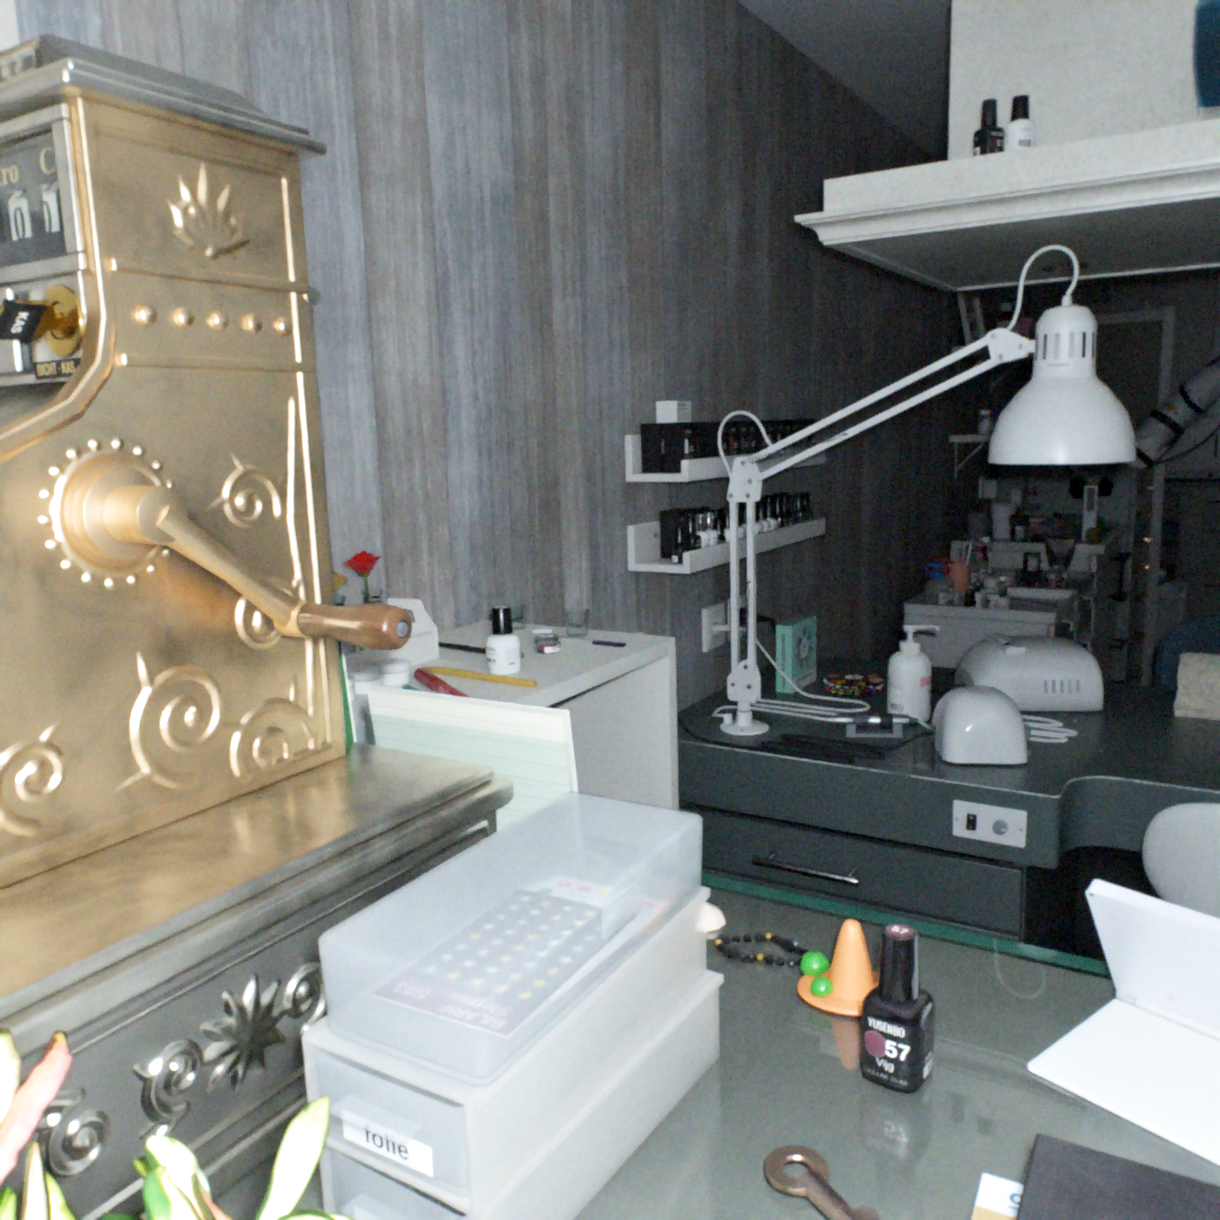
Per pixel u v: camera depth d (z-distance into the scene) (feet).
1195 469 20.087
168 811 1.669
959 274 5.592
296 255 1.818
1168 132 3.723
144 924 1.329
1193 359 21.021
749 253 6.388
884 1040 1.602
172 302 1.616
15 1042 1.149
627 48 5.039
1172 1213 1.143
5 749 1.440
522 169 4.391
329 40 3.454
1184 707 5.577
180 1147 0.875
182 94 1.593
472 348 4.187
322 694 1.936
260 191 1.744
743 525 5.935
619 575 5.297
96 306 1.523
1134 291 21.372
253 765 1.809
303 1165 0.915
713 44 5.803
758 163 6.416
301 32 3.353
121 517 1.477
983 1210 1.332
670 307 5.574
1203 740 5.138
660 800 3.975
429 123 3.889
